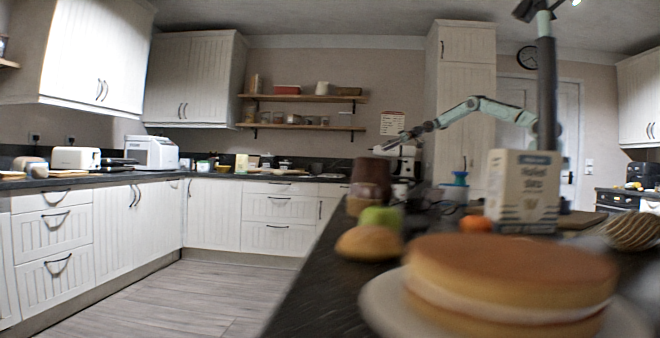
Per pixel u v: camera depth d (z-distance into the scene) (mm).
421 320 245
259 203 2619
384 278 336
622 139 2806
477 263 235
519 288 195
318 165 3155
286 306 295
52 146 1974
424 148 2918
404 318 248
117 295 1907
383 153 2751
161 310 1776
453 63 2448
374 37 3094
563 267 221
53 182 1398
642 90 2508
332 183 2559
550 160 654
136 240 2080
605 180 2893
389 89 3090
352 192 855
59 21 1531
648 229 468
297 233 2593
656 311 260
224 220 2651
